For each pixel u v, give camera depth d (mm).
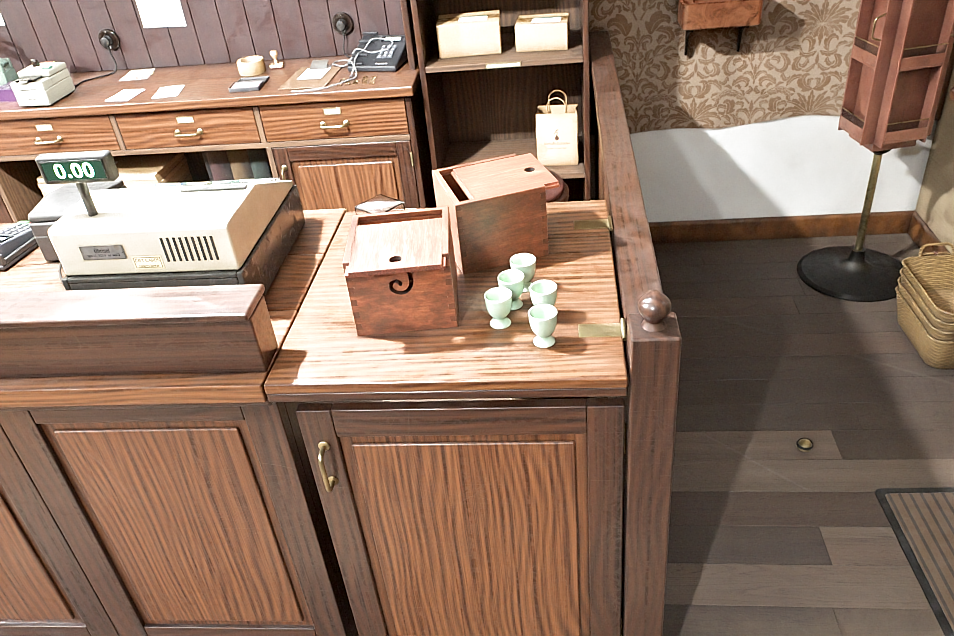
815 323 2886
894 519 2134
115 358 1395
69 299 1397
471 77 3106
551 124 2897
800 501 2216
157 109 2827
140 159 3235
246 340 1348
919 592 1952
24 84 2833
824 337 2814
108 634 1881
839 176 3241
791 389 2603
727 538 2133
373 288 1397
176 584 1756
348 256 1385
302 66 3022
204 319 1315
